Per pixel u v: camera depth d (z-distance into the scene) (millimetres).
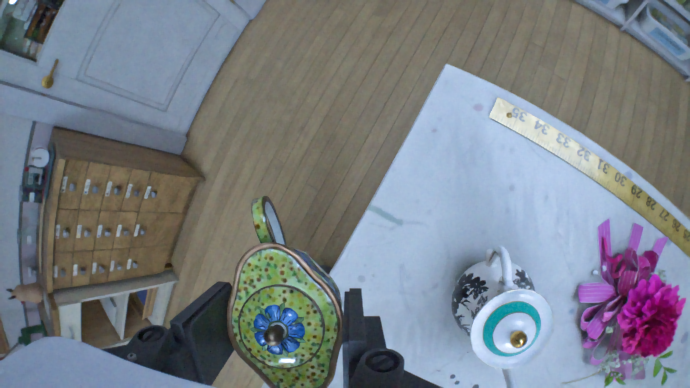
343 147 1227
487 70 1054
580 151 188
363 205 1174
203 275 1434
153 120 1297
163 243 1350
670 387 109
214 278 1404
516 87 1009
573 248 185
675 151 701
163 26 1045
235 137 1437
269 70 1413
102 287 990
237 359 1317
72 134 816
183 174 1324
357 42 1260
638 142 791
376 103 1199
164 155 1403
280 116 1352
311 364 91
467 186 221
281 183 1310
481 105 222
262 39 1464
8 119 502
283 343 84
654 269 139
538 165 202
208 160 1491
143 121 1237
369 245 242
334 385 238
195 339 68
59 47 611
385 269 236
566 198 191
